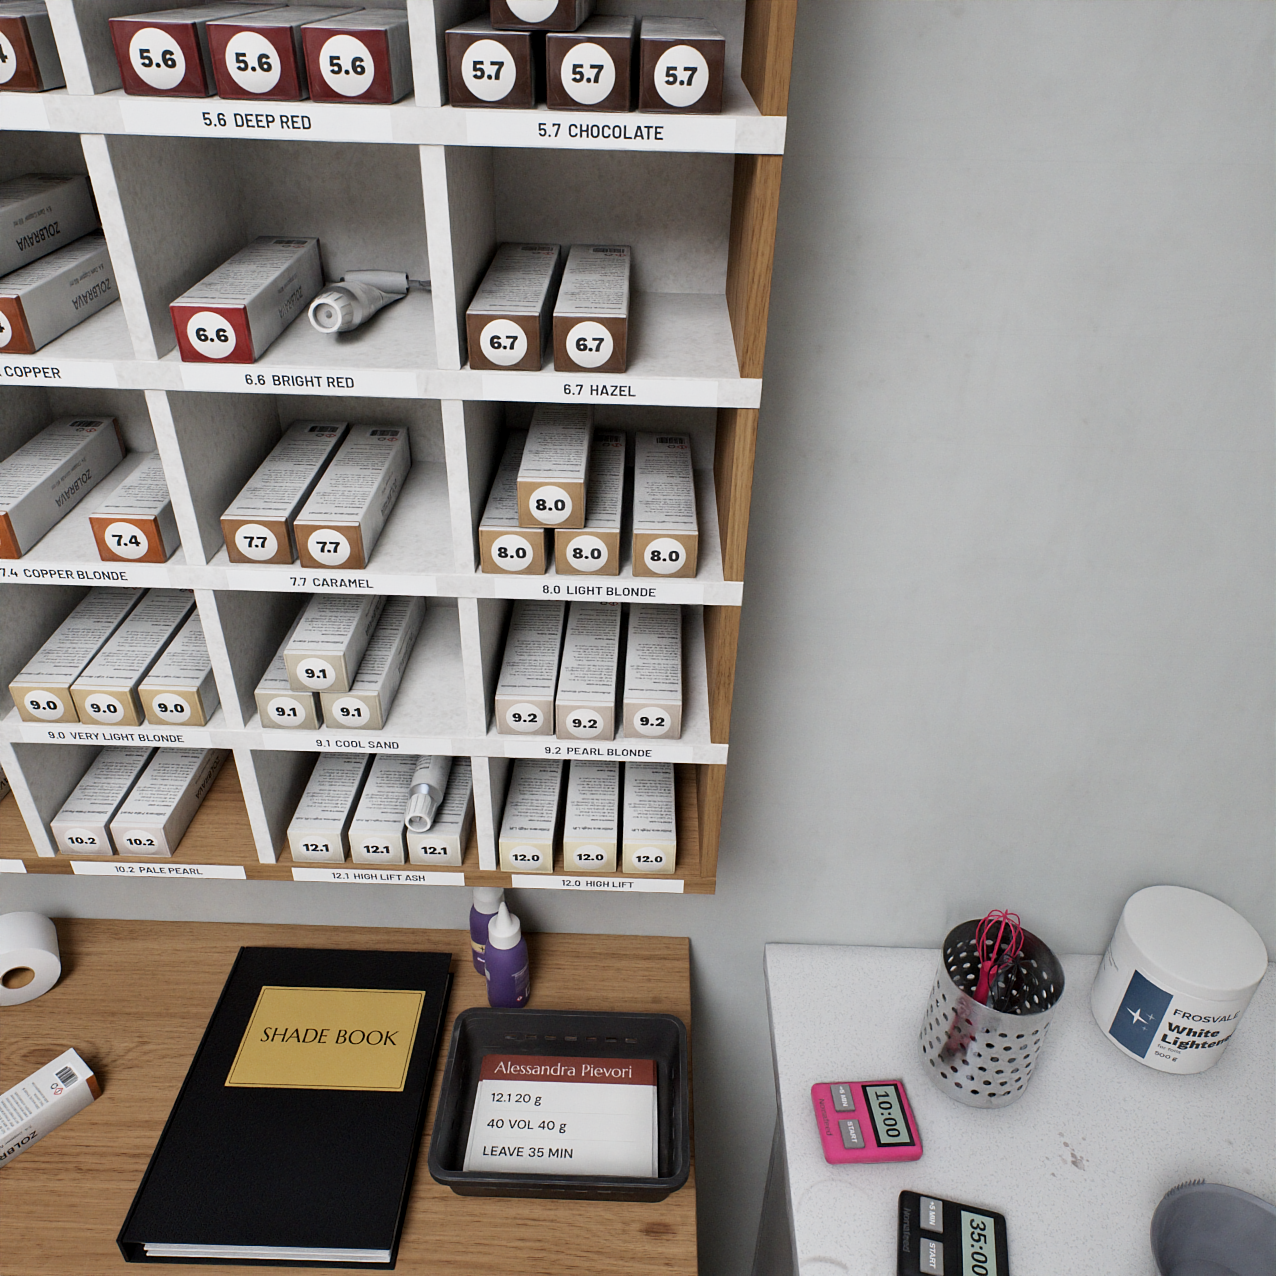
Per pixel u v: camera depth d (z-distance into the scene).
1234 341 0.723
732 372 0.575
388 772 0.821
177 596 0.791
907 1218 0.819
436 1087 0.922
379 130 0.503
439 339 0.560
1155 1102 0.926
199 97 0.505
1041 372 0.737
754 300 0.544
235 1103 0.872
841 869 1.011
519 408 0.751
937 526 0.806
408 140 0.505
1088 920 1.041
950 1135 0.896
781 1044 0.965
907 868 1.008
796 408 0.756
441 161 0.511
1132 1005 0.939
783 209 0.682
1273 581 0.825
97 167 0.517
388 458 0.702
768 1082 1.201
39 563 0.640
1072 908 1.032
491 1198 0.843
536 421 0.678
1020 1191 0.858
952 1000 0.878
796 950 1.055
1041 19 0.621
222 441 0.659
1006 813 0.966
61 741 0.717
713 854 0.765
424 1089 0.915
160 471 0.677
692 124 0.498
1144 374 0.737
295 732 0.709
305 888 1.044
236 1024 0.935
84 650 0.730
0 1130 0.851
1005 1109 0.917
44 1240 0.812
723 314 0.664
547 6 0.477
